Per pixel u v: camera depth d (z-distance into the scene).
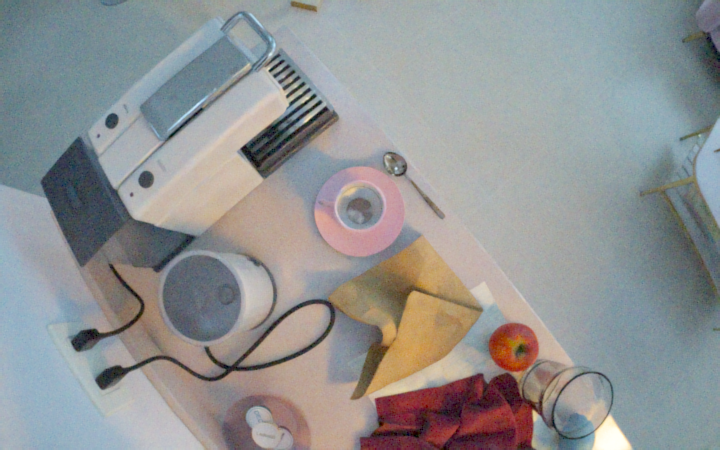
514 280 1.468
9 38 1.570
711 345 1.442
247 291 0.441
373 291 0.582
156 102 0.391
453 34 1.576
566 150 1.529
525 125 1.537
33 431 0.238
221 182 0.486
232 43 0.400
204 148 0.399
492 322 0.584
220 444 0.513
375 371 0.571
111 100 1.523
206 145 0.399
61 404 0.309
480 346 0.580
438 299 0.552
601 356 1.438
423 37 1.571
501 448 0.524
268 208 0.598
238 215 0.596
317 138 0.611
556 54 1.579
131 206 0.390
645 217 1.506
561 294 1.465
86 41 1.558
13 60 1.551
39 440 0.237
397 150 0.611
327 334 0.574
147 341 0.552
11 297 0.333
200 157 0.400
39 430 0.248
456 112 1.536
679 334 1.449
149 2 1.582
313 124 0.568
